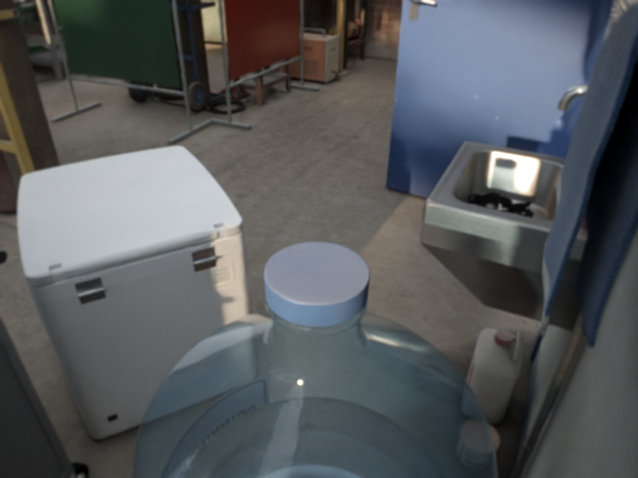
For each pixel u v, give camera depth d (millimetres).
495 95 2237
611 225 421
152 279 1211
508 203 1168
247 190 2796
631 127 451
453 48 2244
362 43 5654
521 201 1239
